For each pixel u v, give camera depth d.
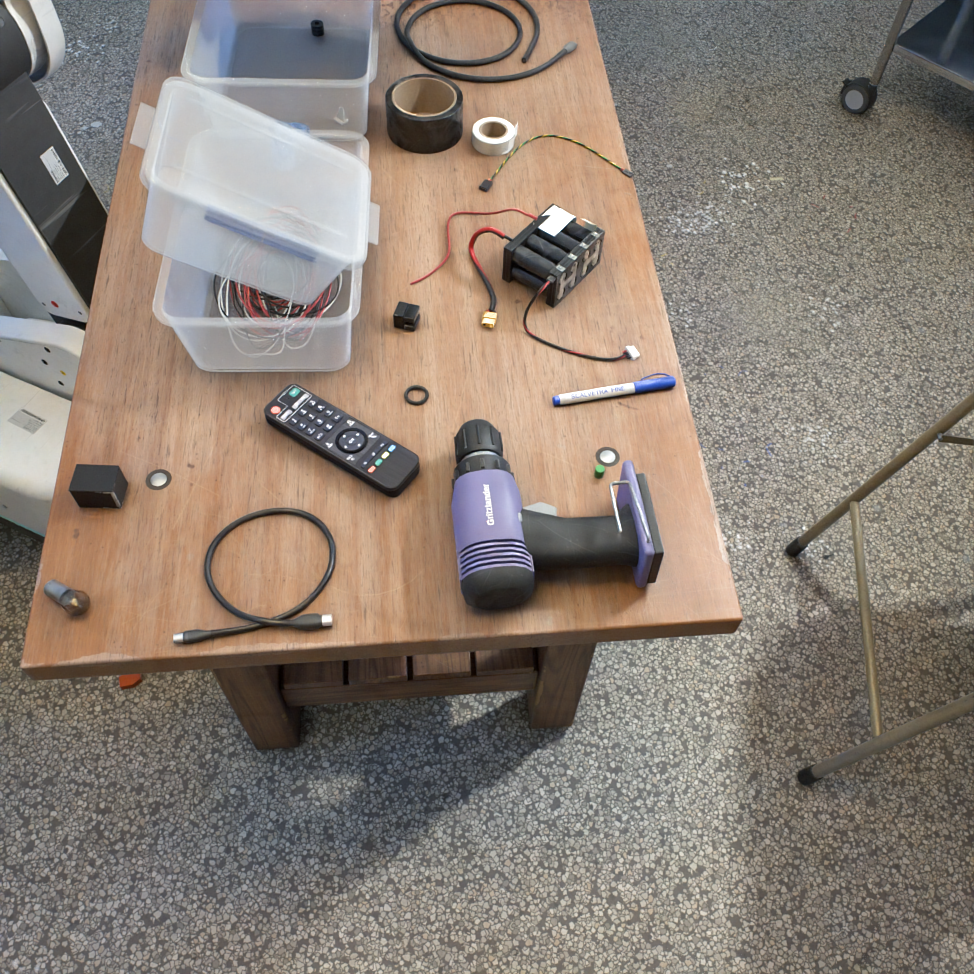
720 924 1.388
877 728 1.350
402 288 1.062
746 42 2.629
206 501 0.899
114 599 0.839
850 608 1.681
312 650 0.826
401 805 1.461
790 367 1.984
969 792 1.510
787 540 1.752
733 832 1.460
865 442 1.884
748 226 2.217
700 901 1.404
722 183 2.297
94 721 1.511
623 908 1.394
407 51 1.308
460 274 1.078
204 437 0.939
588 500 0.918
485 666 1.346
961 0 2.424
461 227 1.120
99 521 0.882
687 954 1.364
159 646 0.817
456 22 1.351
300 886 1.391
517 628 0.841
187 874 1.393
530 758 1.509
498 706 1.554
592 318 1.049
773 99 2.491
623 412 0.979
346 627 0.835
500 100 1.257
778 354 2.002
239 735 1.509
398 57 1.299
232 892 1.382
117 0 2.607
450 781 1.484
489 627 0.840
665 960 1.358
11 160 1.093
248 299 1.016
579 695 1.420
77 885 1.379
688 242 2.178
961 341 2.046
